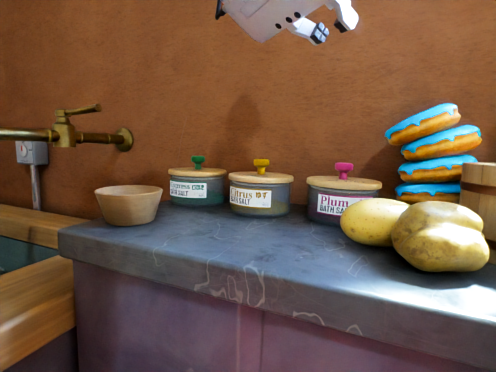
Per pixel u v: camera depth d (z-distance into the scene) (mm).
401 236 277
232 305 297
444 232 247
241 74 602
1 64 913
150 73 692
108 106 758
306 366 273
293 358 277
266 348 288
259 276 258
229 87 616
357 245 338
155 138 711
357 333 230
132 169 754
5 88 921
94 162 805
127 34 704
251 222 426
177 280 297
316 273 257
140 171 744
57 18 791
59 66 812
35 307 360
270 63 575
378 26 493
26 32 848
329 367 264
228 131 630
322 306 239
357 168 536
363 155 529
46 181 899
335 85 533
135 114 726
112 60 733
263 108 593
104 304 376
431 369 230
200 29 626
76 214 863
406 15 476
